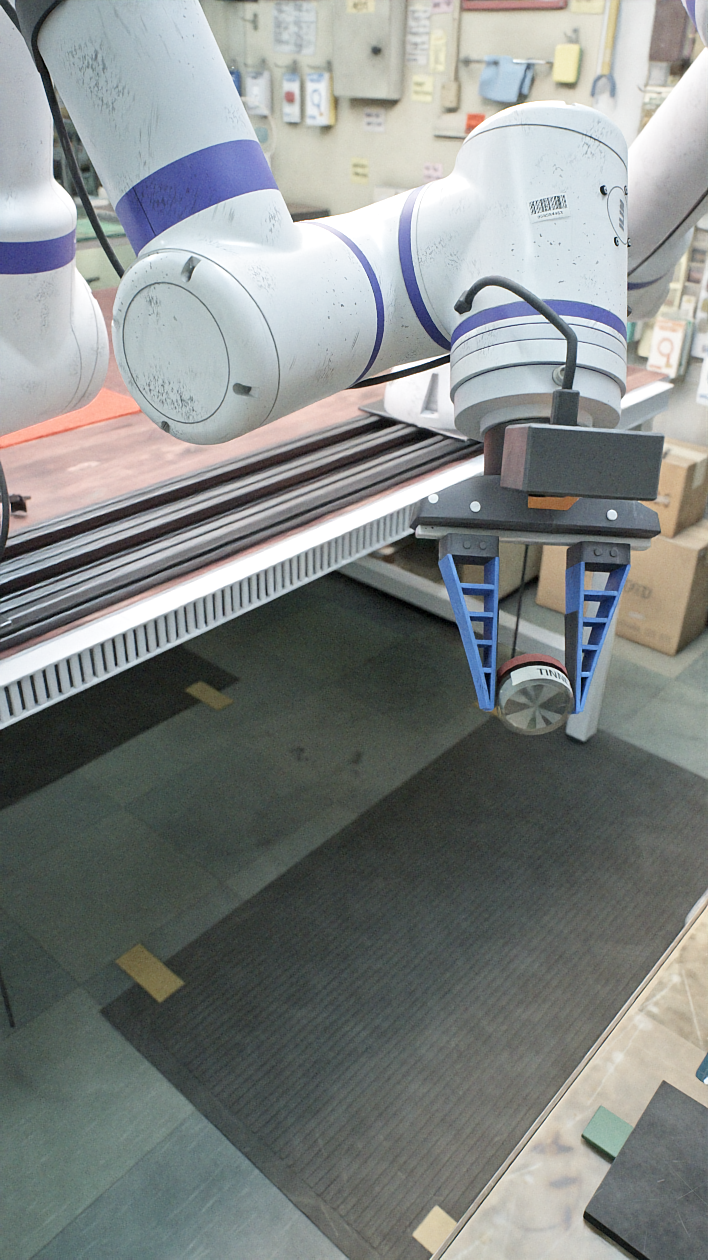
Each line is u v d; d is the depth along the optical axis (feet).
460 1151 4.298
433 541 9.221
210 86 1.543
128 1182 4.157
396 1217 4.042
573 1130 1.816
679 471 7.354
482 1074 4.629
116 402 4.854
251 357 1.501
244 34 9.395
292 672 7.671
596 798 6.400
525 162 1.662
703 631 8.378
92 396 3.012
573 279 1.633
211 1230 3.994
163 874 5.734
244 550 3.441
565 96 7.507
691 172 3.216
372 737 6.950
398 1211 4.067
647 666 7.863
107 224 8.117
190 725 7.028
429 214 1.771
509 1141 4.343
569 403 1.484
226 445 4.383
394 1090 4.547
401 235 1.802
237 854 5.892
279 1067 4.633
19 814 6.162
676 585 7.720
